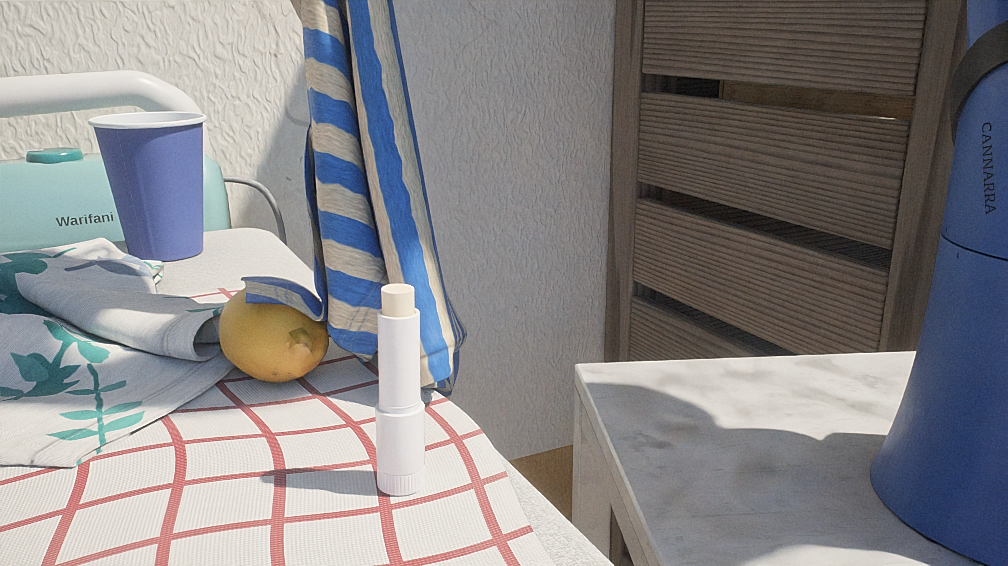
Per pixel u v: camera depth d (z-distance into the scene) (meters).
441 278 0.393
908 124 0.683
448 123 0.959
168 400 0.386
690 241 0.946
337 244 0.384
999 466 0.397
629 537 0.474
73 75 0.699
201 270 0.603
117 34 0.790
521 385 1.104
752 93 0.904
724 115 0.869
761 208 0.840
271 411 0.384
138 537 0.293
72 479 0.330
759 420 0.544
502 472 0.330
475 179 0.993
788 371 0.618
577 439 0.633
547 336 1.101
